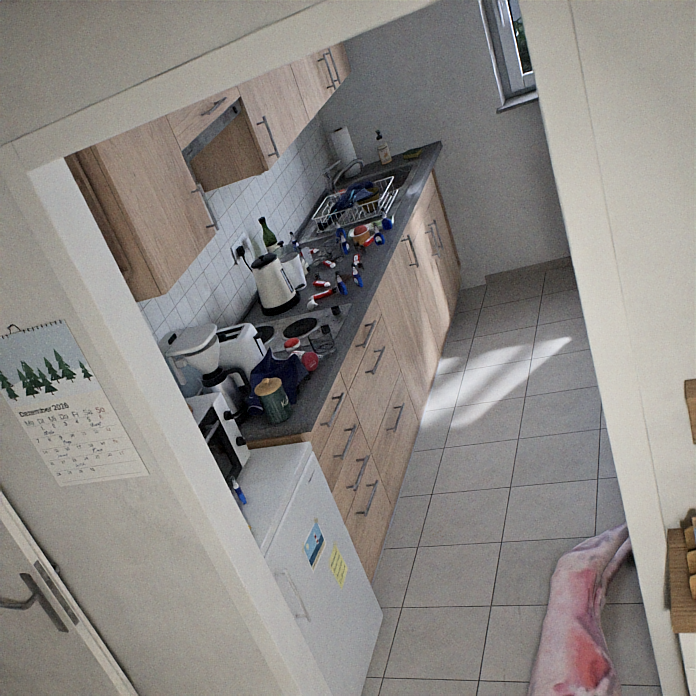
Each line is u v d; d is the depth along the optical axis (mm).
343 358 3020
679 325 1348
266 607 2237
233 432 2672
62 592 2253
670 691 1829
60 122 1519
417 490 3661
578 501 3189
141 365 1868
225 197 3673
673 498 1548
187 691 2609
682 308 1329
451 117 4472
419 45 4313
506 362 4189
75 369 1906
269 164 3341
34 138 1560
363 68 4483
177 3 1327
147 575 2308
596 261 1318
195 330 2841
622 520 3017
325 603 2660
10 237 1748
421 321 4023
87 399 1952
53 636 2397
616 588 2786
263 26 1300
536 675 2453
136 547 2248
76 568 2416
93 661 2375
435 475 3693
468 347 4466
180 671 2552
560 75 1178
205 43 1350
